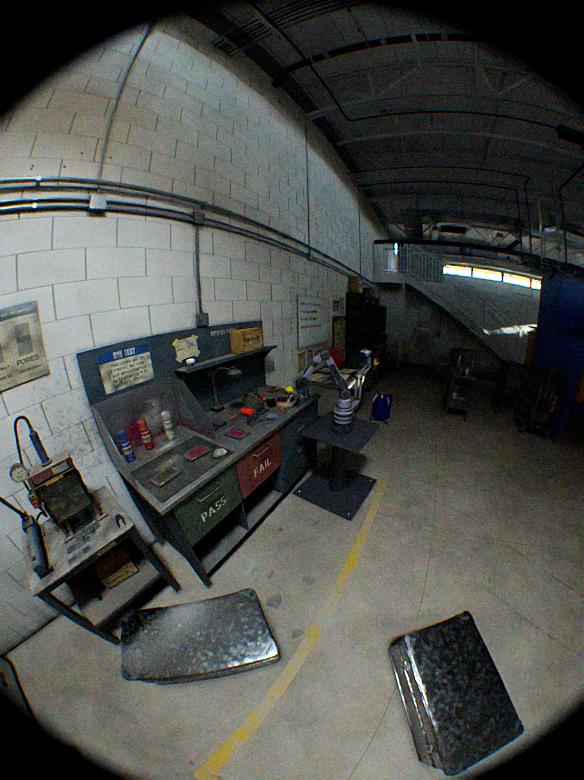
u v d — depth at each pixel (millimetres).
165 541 1558
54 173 386
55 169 376
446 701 323
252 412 1785
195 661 582
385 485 2236
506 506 1664
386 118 2068
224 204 1480
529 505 1577
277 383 2807
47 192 420
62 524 696
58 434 869
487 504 1756
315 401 2211
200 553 1371
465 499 1884
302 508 2009
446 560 1328
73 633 600
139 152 716
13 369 595
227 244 1664
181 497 976
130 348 1192
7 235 351
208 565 1287
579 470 1756
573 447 2251
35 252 530
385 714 439
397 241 5373
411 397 4578
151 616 748
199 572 1157
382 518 1834
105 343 1059
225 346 1925
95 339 997
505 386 3464
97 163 554
